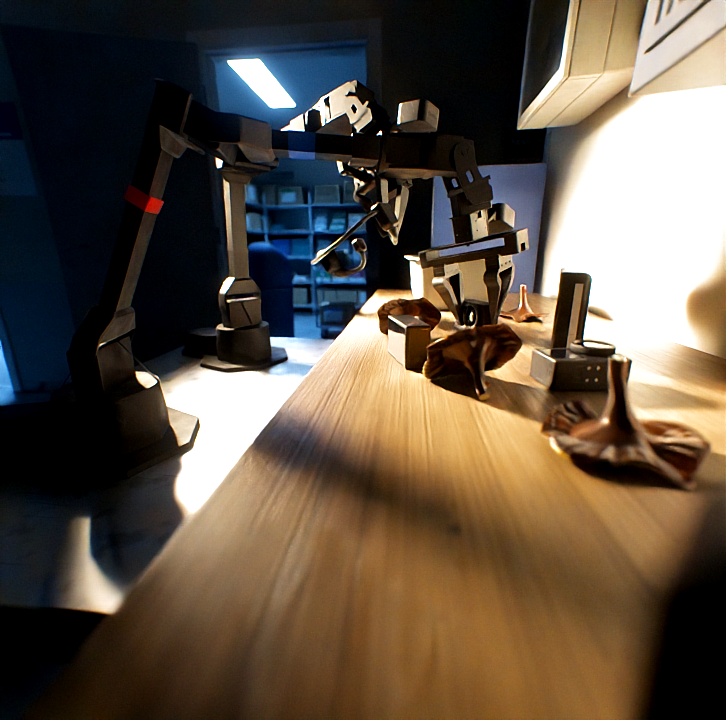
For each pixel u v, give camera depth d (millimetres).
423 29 2064
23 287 2775
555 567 153
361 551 161
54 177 2255
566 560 156
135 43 2123
